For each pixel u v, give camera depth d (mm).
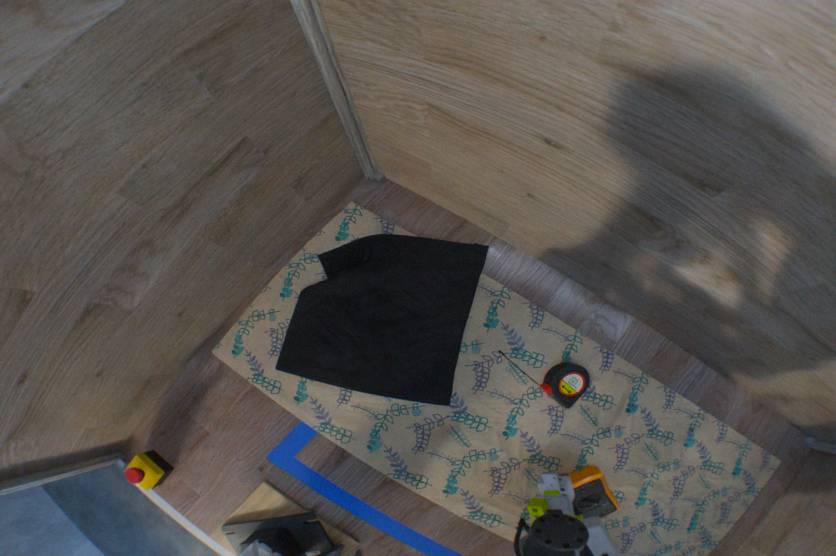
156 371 591
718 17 131
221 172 423
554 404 610
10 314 274
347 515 582
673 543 514
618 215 393
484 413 615
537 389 619
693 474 550
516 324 649
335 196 706
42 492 1277
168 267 460
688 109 208
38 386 355
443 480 589
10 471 357
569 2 181
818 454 498
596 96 254
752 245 281
